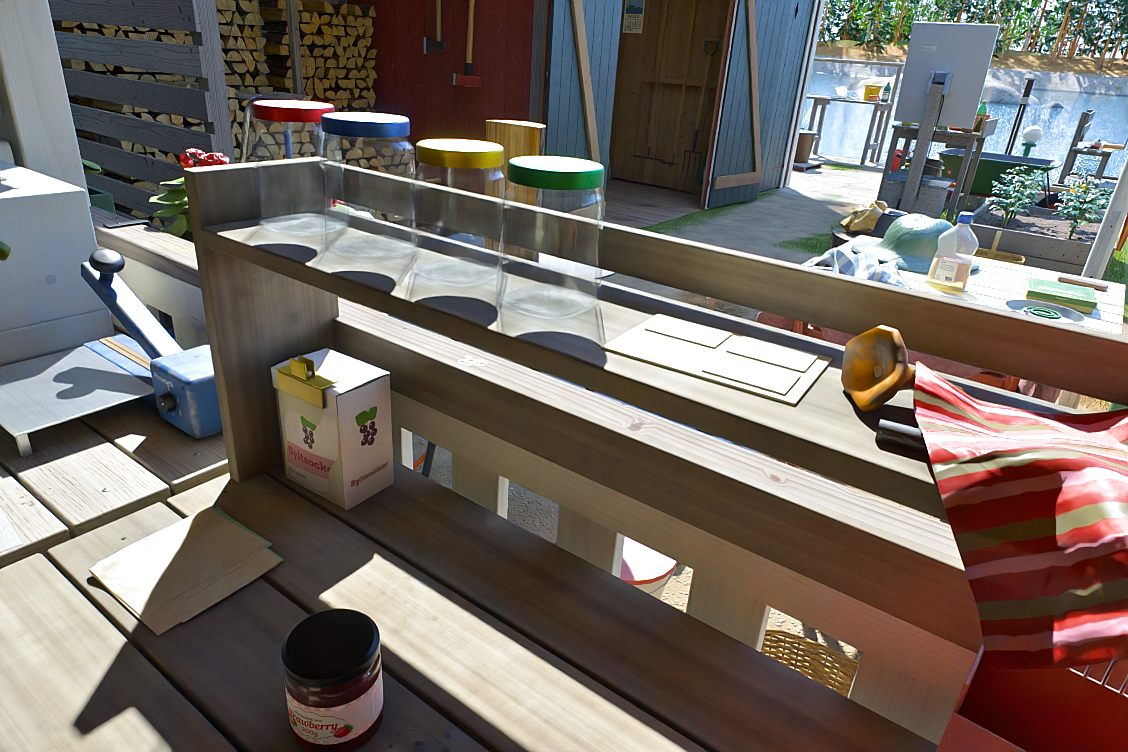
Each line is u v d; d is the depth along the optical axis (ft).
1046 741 1.435
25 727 1.667
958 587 1.587
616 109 23.160
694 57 21.133
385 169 15.254
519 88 13.744
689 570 6.114
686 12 20.866
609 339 1.558
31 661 1.837
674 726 1.790
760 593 1.996
